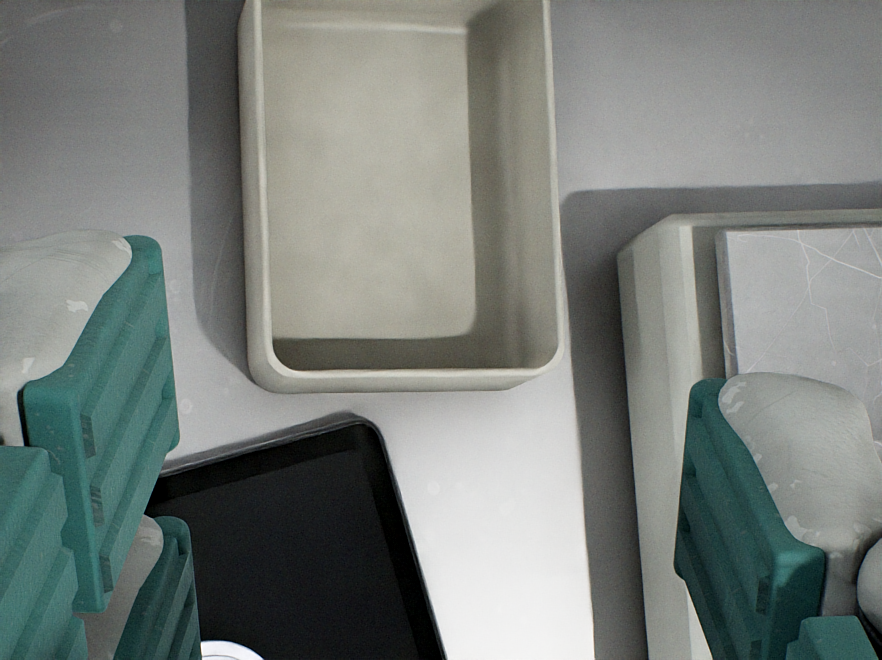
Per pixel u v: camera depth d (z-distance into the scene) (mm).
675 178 645
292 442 599
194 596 140
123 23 605
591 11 643
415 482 616
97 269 117
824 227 575
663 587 599
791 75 658
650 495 606
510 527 622
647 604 616
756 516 113
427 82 624
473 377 574
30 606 95
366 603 600
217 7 613
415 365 616
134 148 603
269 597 593
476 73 628
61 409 104
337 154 615
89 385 106
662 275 584
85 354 107
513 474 624
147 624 126
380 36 621
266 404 607
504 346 623
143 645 124
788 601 110
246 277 598
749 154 652
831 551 108
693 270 580
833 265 574
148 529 135
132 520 117
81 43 601
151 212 603
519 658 620
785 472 115
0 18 596
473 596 618
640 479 615
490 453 623
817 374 570
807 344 570
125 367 113
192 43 610
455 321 620
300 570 596
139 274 119
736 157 651
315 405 610
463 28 628
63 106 599
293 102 613
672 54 648
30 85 597
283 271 608
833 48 663
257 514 595
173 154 606
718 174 649
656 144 644
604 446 632
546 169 586
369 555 602
